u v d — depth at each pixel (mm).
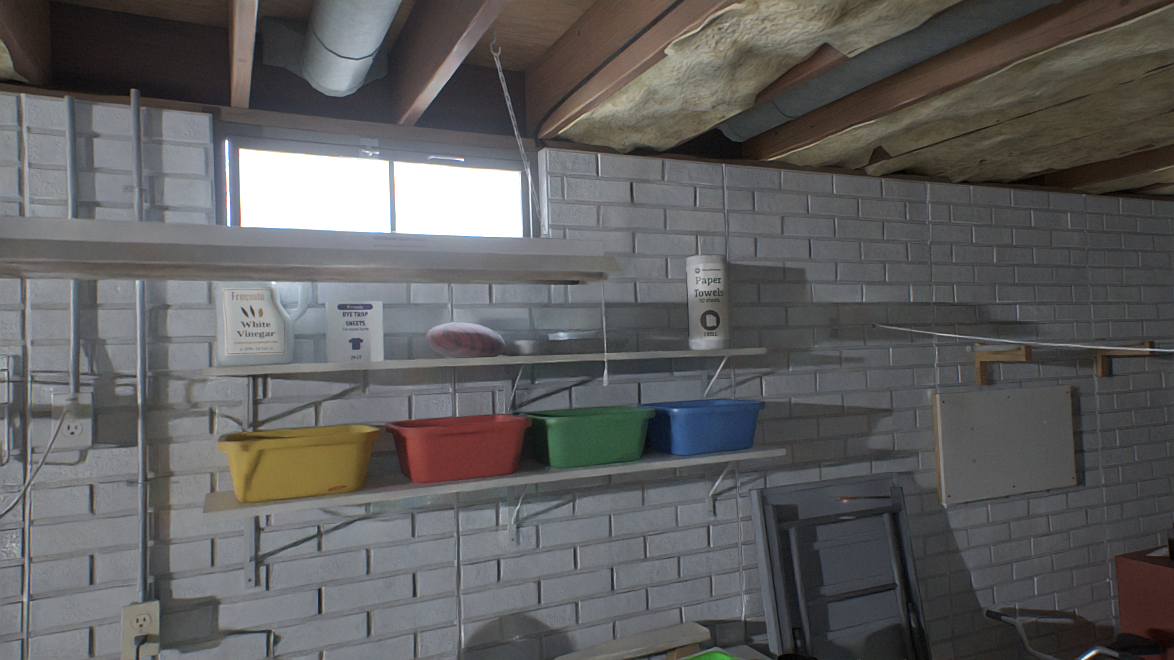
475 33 1511
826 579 2468
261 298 1692
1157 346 3422
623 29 1769
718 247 2436
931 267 2853
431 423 1975
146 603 1675
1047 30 1710
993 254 3003
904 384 2760
